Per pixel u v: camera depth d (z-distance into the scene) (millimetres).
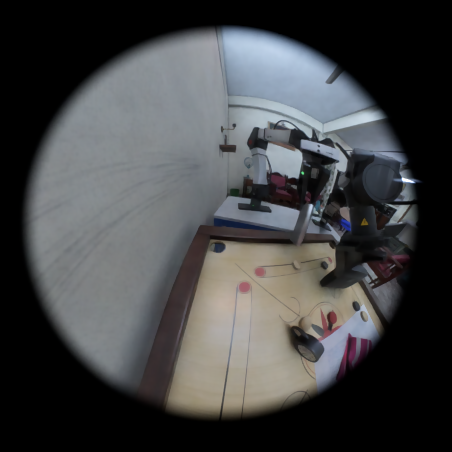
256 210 483
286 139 161
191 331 75
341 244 67
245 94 572
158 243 154
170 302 107
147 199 116
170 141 122
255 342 54
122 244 71
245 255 229
